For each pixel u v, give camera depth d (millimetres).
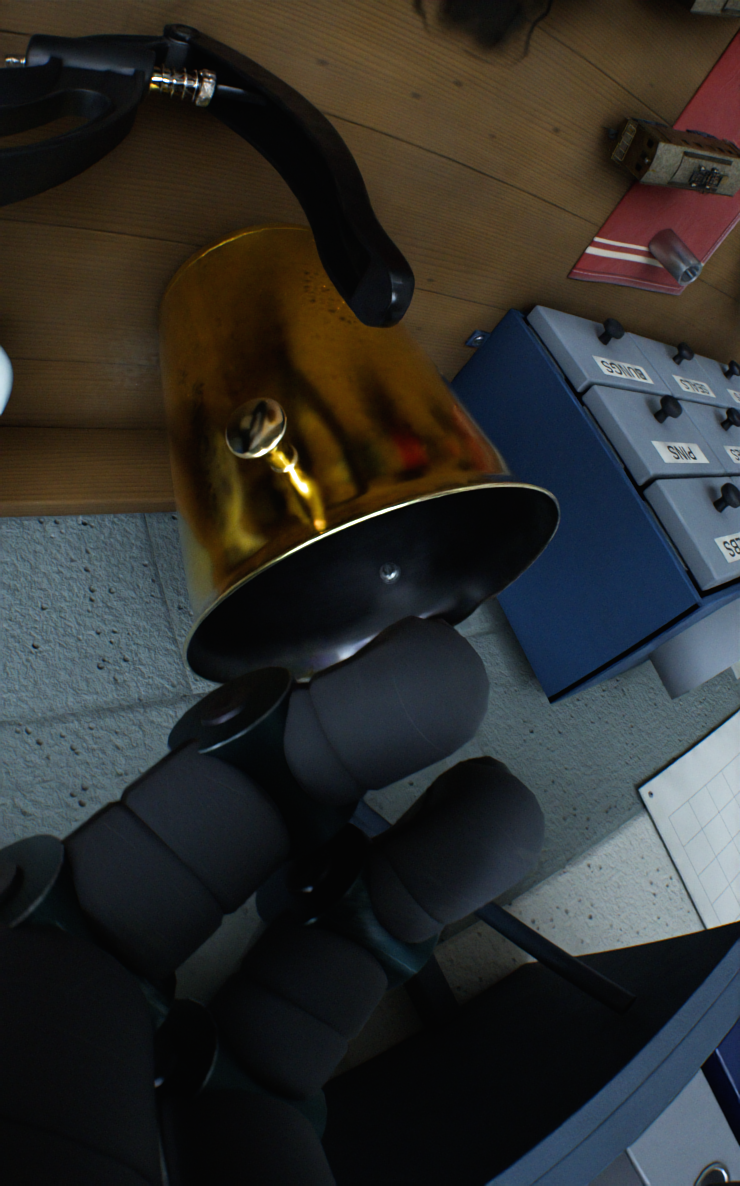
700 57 394
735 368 772
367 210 210
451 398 325
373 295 200
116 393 452
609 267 566
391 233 440
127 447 474
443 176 415
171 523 483
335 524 245
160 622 428
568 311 606
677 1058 175
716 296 697
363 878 54
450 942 381
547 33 343
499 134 401
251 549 261
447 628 64
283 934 50
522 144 415
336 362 305
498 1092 199
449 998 326
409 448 277
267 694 59
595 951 422
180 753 53
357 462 269
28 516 409
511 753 517
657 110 428
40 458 424
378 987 50
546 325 548
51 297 359
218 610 361
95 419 463
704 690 718
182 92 243
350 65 320
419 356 341
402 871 55
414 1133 181
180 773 51
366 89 337
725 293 700
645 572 465
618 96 405
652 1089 161
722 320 753
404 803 437
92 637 392
